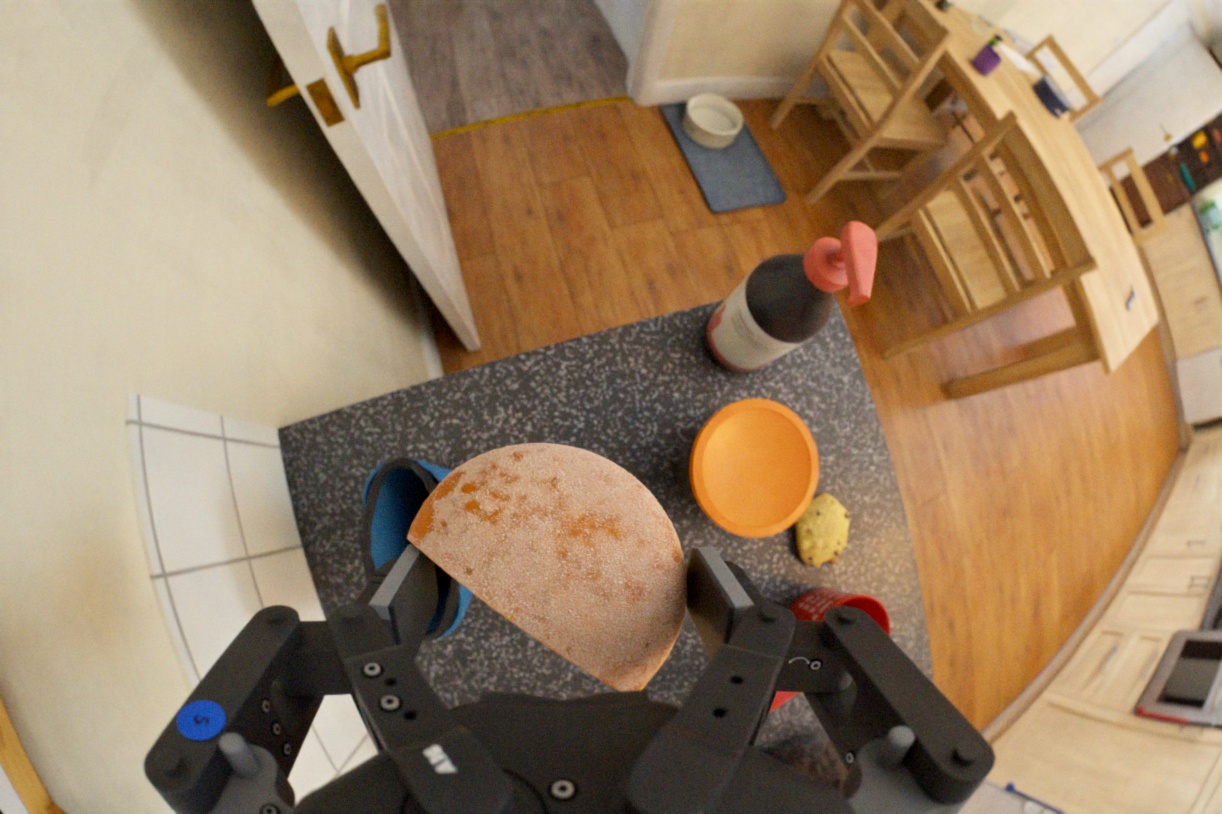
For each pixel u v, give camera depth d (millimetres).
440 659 354
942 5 985
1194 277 1509
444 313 993
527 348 1347
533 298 1379
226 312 326
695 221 1502
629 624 111
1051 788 644
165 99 209
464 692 349
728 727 55
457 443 396
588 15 1686
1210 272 1308
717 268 1476
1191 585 801
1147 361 1916
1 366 70
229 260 338
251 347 364
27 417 89
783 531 415
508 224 1419
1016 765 889
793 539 415
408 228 639
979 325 1607
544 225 1432
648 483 410
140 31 143
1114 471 1628
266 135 425
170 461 210
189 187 267
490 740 56
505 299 1368
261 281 403
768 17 1225
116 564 135
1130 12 686
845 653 78
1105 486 1593
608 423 416
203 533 224
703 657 383
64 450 115
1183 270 1616
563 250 1422
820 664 85
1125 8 682
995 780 889
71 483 116
